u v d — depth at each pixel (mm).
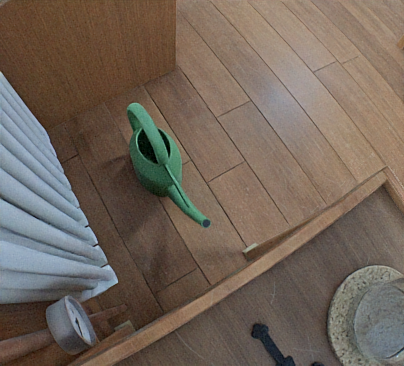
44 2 520
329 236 264
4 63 583
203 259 789
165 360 222
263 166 885
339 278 252
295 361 227
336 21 1121
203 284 768
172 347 226
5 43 544
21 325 394
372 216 273
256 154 896
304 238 247
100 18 637
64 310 286
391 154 935
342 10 1151
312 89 991
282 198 858
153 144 643
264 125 930
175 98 939
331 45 1071
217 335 231
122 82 882
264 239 816
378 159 924
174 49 880
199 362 223
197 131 907
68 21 594
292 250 244
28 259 241
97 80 813
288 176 881
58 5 545
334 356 230
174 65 950
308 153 910
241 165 881
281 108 955
